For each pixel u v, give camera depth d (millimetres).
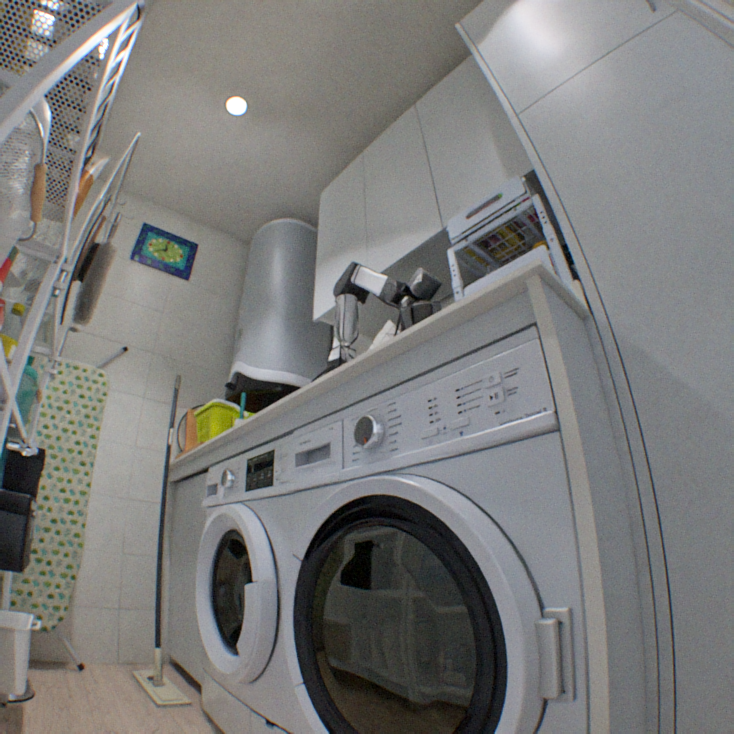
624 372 537
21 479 679
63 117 462
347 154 1969
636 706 332
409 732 449
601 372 563
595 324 591
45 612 1051
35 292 855
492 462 488
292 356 1821
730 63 430
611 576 364
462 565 435
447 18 1289
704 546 381
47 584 1103
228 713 815
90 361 1646
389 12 1274
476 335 593
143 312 1912
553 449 434
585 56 697
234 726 778
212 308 2215
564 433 423
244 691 784
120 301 1839
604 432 489
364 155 1721
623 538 427
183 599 1365
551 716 321
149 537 1571
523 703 313
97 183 1909
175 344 1987
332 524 640
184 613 1329
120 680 1085
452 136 1245
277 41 1372
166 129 1714
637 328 531
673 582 396
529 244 1245
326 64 1492
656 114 549
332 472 736
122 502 1547
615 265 580
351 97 1656
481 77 1204
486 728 337
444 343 640
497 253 984
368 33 1361
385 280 1003
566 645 337
